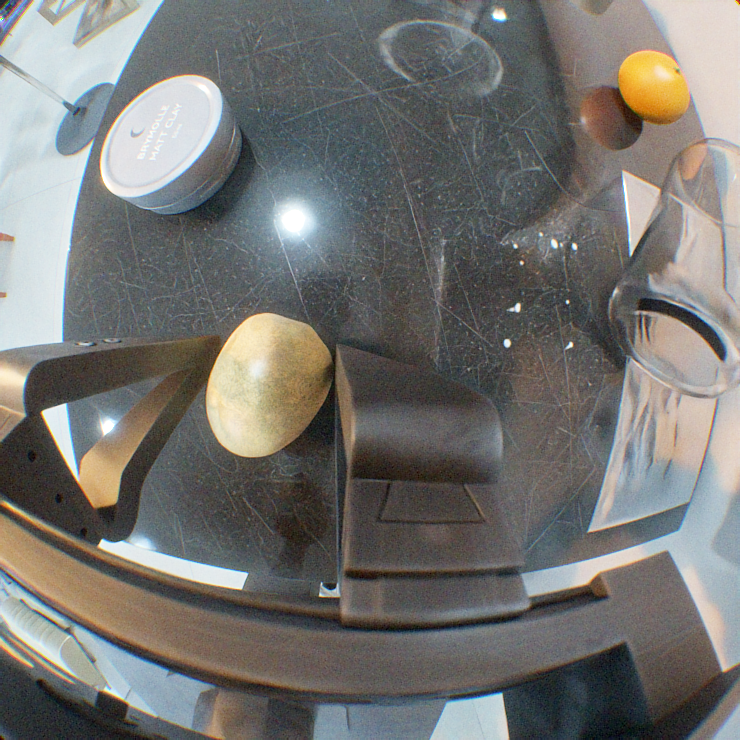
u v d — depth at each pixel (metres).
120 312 0.126
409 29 0.110
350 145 0.121
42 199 0.766
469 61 0.115
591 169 0.126
